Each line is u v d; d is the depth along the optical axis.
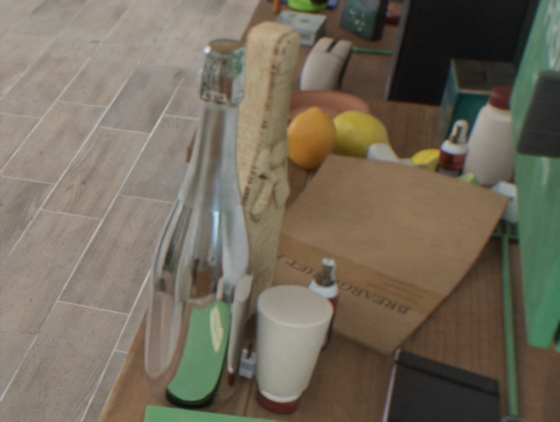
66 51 3.985
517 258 1.094
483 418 0.867
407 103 1.504
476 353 0.961
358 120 1.248
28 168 3.183
